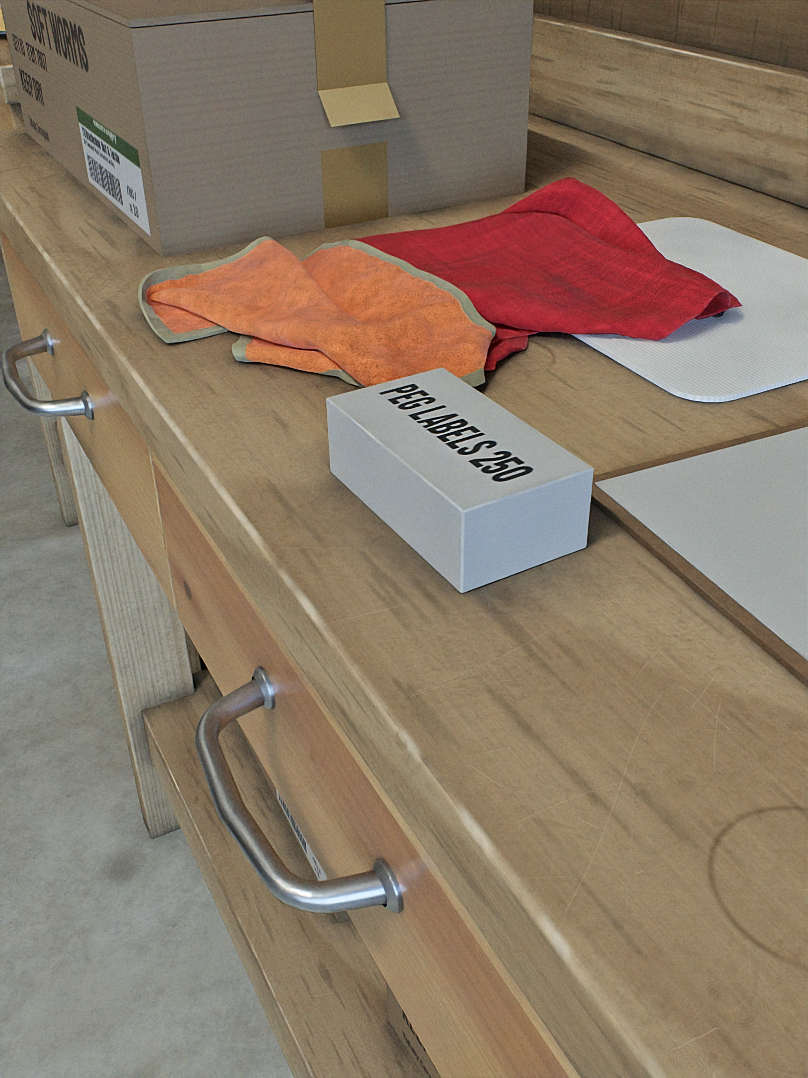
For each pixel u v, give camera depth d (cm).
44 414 74.8
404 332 51.9
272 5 63.4
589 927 25.9
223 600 53.8
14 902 133.2
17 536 202.4
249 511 42.0
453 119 71.9
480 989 35.0
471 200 75.6
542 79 95.2
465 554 36.3
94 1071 114.8
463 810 29.1
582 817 28.8
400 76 68.7
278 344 54.6
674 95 81.2
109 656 125.9
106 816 144.5
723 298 55.0
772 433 45.9
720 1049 23.3
